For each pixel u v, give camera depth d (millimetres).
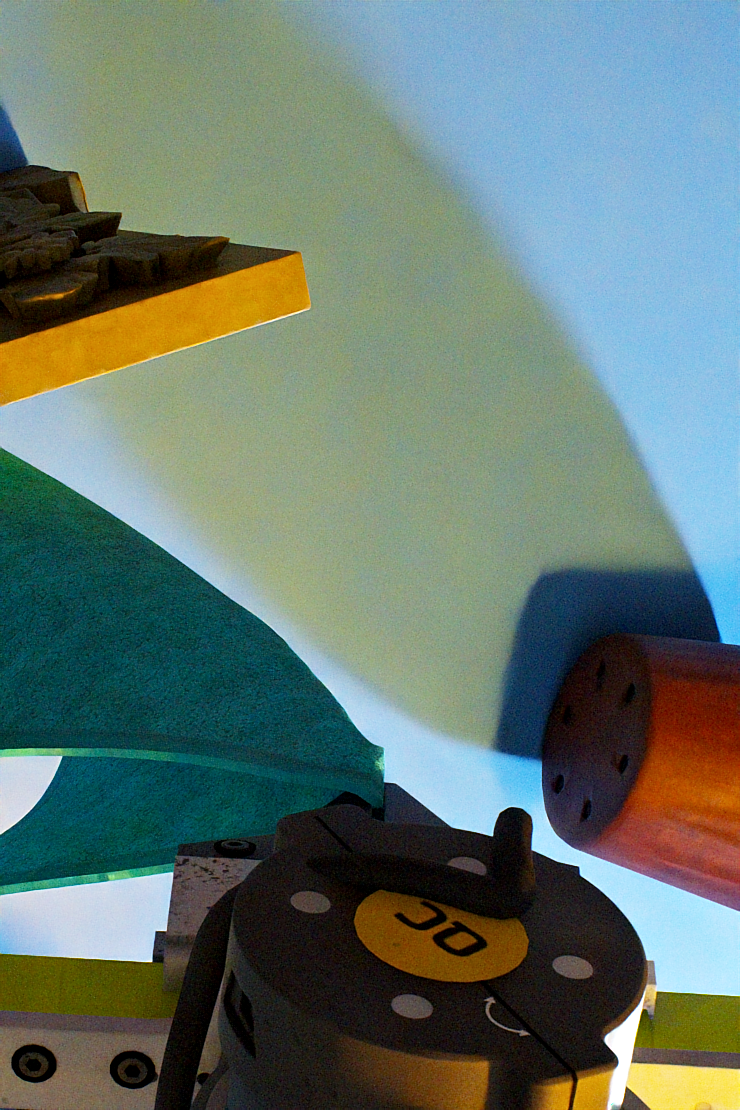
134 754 710
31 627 768
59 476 985
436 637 1061
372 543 1044
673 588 1106
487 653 1072
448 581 1060
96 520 809
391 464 1043
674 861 1042
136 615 758
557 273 1064
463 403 1053
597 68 1060
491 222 1049
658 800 1026
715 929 1136
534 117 1051
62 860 766
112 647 749
